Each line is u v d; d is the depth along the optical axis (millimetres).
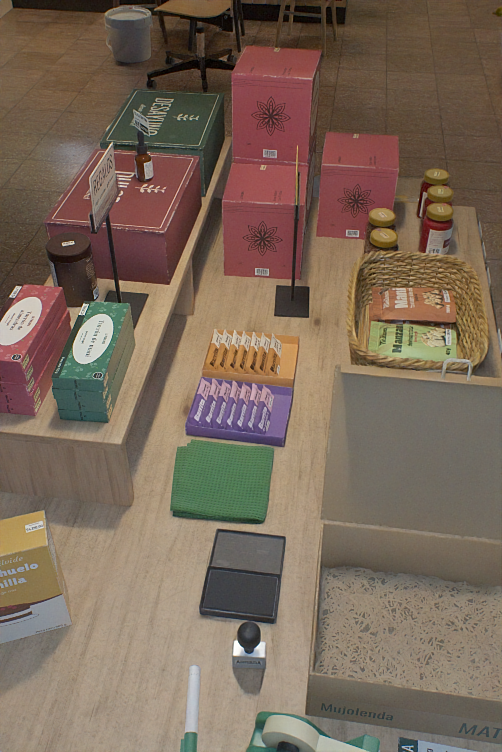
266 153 1678
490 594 1044
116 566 1102
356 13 5762
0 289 3005
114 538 1140
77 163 3850
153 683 970
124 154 1521
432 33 5403
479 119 4270
